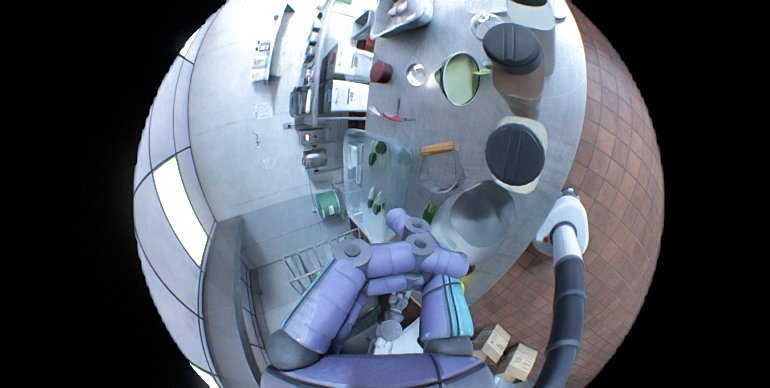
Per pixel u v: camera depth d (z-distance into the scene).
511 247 0.289
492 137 0.113
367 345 4.452
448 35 0.222
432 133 0.379
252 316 1.190
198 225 0.770
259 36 0.561
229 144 1.111
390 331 0.285
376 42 0.395
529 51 0.052
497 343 0.999
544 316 0.757
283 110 1.473
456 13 0.167
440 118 0.346
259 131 1.370
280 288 1.915
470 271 0.287
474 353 1.065
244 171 1.432
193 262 0.494
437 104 0.337
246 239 1.760
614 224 0.299
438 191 0.378
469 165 0.330
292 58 1.115
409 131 0.436
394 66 0.386
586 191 0.493
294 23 0.741
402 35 0.309
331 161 2.405
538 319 0.806
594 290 0.376
